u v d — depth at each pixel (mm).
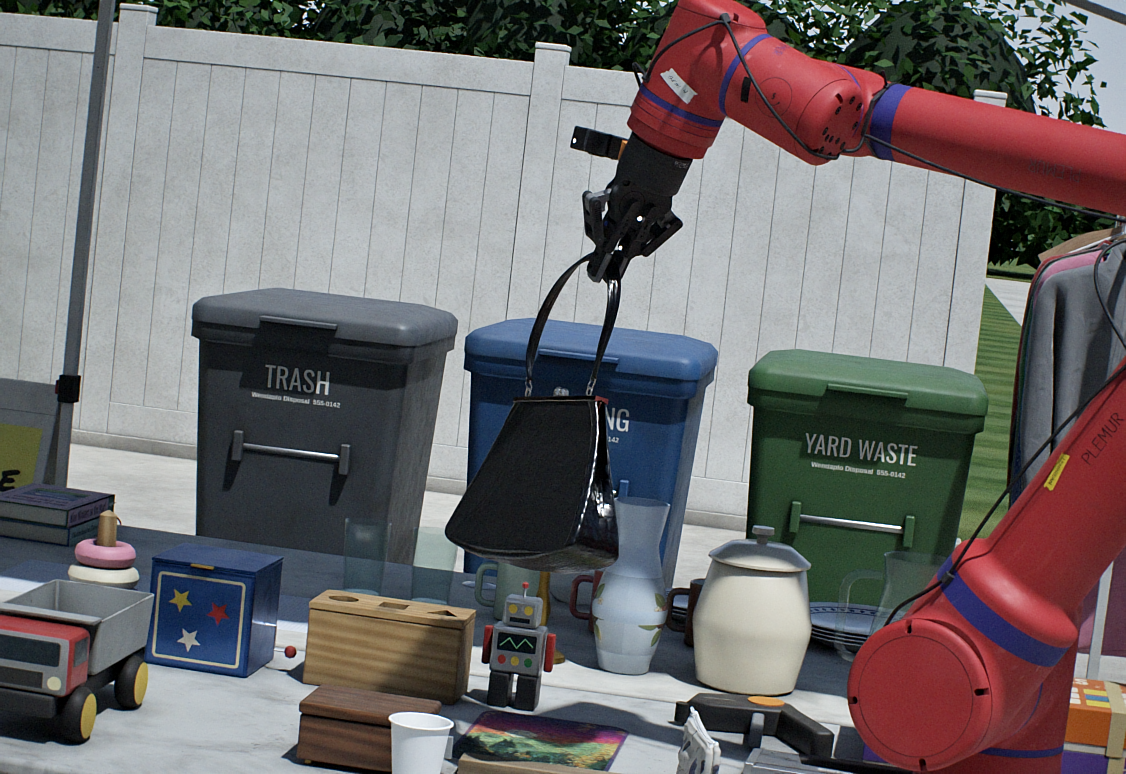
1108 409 2371
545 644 3099
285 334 6140
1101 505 2374
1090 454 2375
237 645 3077
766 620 3290
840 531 6021
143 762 2614
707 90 2608
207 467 6246
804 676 3489
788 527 6039
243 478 6235
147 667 2866
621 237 2739
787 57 2572
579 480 2637
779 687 3321
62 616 2679
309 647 3085
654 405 6043
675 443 6060
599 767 2823
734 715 3075
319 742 2676
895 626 2454
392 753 2590
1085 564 2400
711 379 6491
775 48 2582
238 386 6199
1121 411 2359
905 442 5962
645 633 3353
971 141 2590
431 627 3060
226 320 6153
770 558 3306
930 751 2436
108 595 2900
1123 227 6313
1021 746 2612
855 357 6402
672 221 2737
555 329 6208
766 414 6005
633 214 2692
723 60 2586
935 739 2433
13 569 3617
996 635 2409
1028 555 2407
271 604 3168
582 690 3269
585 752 2889
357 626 3074
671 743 2988
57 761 2573
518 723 3001
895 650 2453
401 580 3912
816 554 6039
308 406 6179
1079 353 5723
